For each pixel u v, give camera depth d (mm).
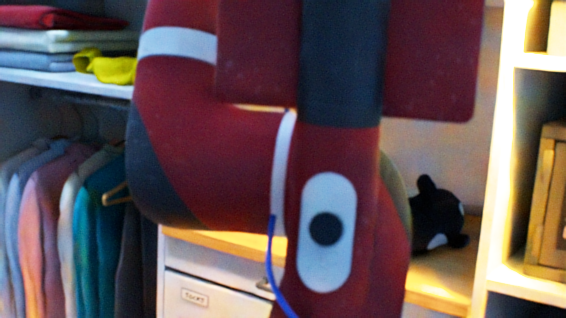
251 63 712
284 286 708
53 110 2209
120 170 1841
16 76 1740
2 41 1852
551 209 1133
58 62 1808
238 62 715
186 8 796
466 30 669
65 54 1816
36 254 1900
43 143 2045
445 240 1431
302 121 673
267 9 699
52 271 1939
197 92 782
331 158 658
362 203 670
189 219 770
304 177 674
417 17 674
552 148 1117
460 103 684
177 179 751
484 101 1670
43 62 1787
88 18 1878
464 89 681
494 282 1146
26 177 1924
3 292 2013
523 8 1091
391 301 706
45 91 2102
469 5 665
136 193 780
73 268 1820
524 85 1160
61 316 1987
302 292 681
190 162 748
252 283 1417
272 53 706
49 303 1953
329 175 661
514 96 1119
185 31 791
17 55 1837
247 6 702
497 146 1111
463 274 1298
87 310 1804
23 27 1805
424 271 1304
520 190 1246
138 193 777
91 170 1839
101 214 1791
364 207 672
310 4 651
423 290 1212
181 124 761
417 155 1783
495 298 1225
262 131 748
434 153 1758
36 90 2123
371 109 660
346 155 658
